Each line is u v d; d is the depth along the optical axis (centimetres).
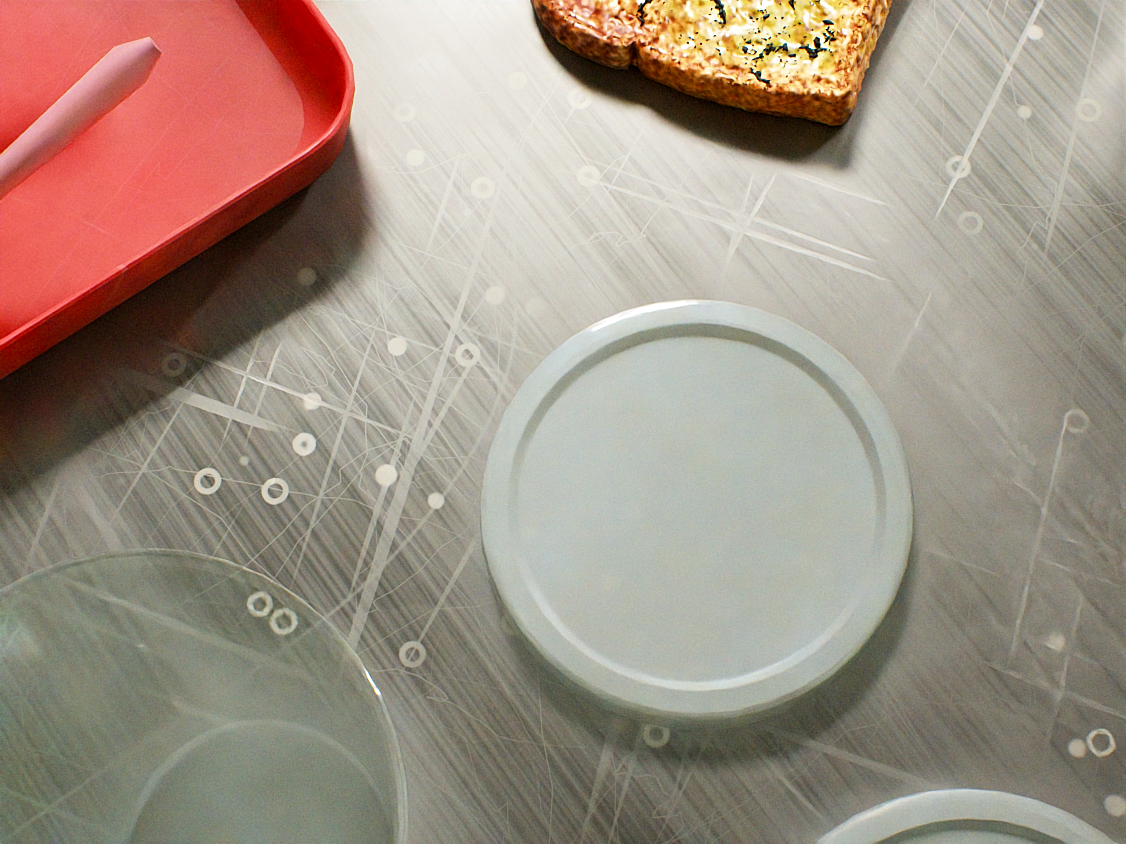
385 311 40.8
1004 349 39.8
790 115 41.4
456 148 41.9
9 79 42.8
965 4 42.3
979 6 42.3
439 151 41.9
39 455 40.2
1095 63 41.7
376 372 40.4
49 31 43.1
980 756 37.3
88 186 41.8
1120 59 41.7
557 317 40.6
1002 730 37.5
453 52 42.6
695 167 41.4
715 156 41.5
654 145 41.7
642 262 40.8
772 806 37.3
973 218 40.8
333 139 39.6
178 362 40.7
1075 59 41.8
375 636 38.7
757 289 40.5
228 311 41.0
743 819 37.2
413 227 41.4
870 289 40.4
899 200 41.0
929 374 39.8
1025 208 40.8
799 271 40.6
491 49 42.6
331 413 40.2
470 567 39.0
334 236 41.4
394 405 40.2
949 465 39.2
